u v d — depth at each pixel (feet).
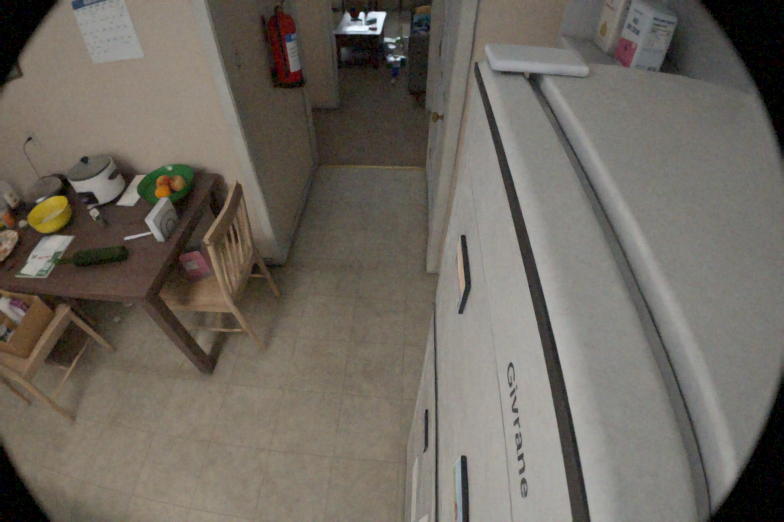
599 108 0.994
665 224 0.670
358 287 7.476
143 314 7.083
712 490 0.398
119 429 5.561
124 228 5.175
